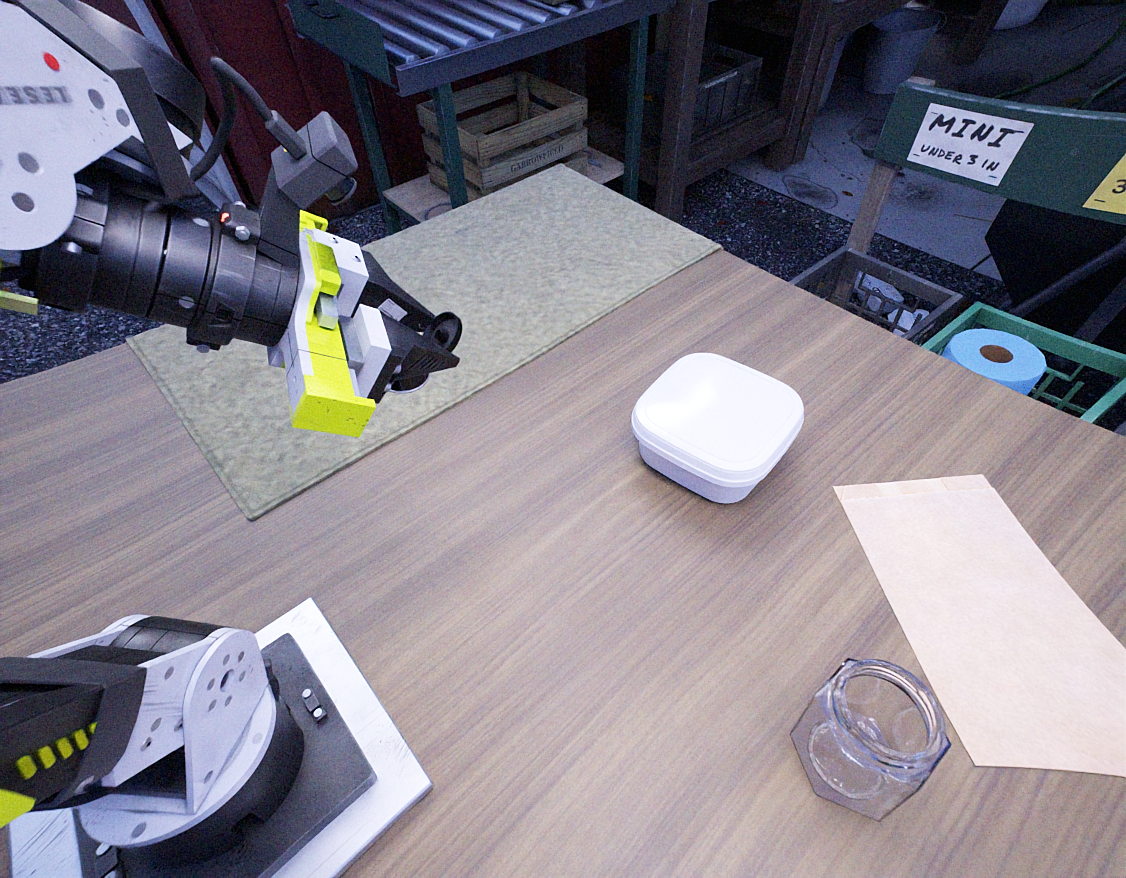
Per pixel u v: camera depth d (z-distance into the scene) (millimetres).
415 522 642
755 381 671
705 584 589
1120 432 965
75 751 307
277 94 2355
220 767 402
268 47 2269
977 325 1995
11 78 247
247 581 603
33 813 484
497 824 467
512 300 886
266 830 448
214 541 634
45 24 272
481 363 798
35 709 291
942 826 467
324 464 692
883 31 3276
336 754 475
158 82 304
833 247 2528
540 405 751
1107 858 467
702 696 523
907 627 558
